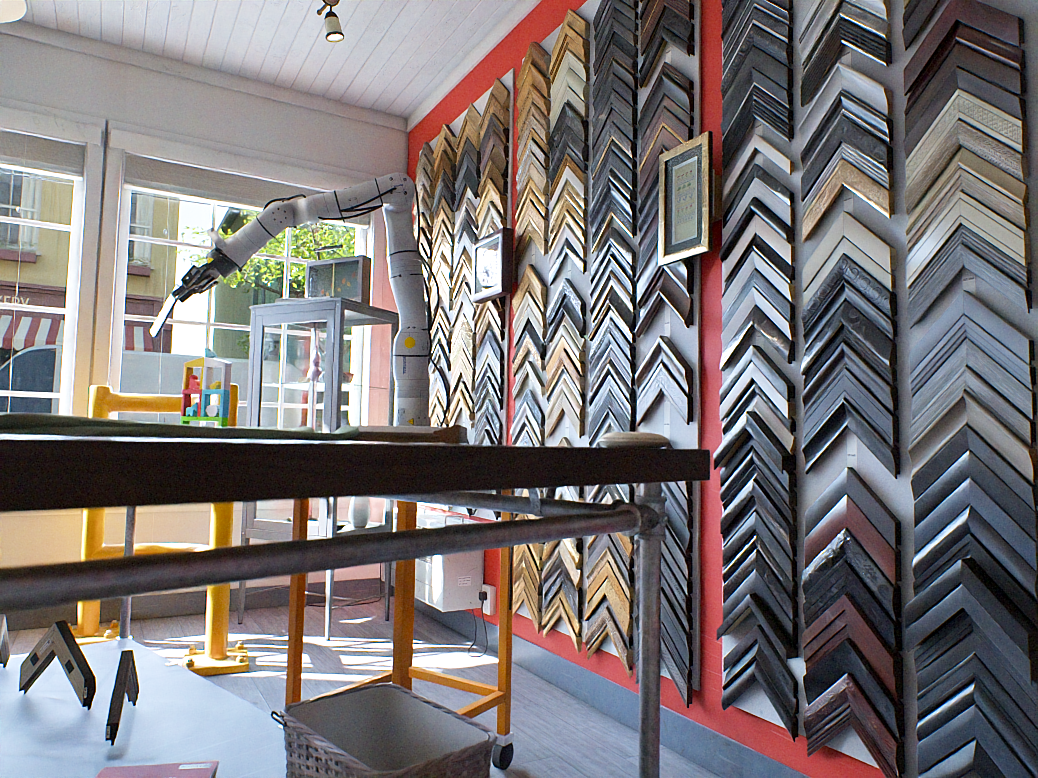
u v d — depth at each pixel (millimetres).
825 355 1649
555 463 739
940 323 1424
